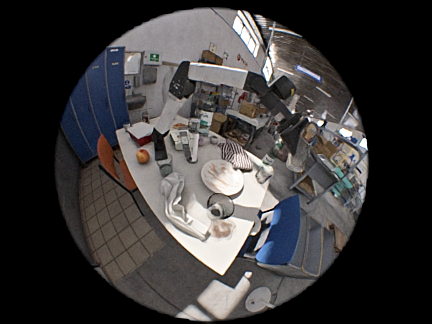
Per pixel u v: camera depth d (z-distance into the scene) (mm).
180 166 459
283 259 186
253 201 397
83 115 501
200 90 2265
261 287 393
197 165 489
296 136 202
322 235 339
